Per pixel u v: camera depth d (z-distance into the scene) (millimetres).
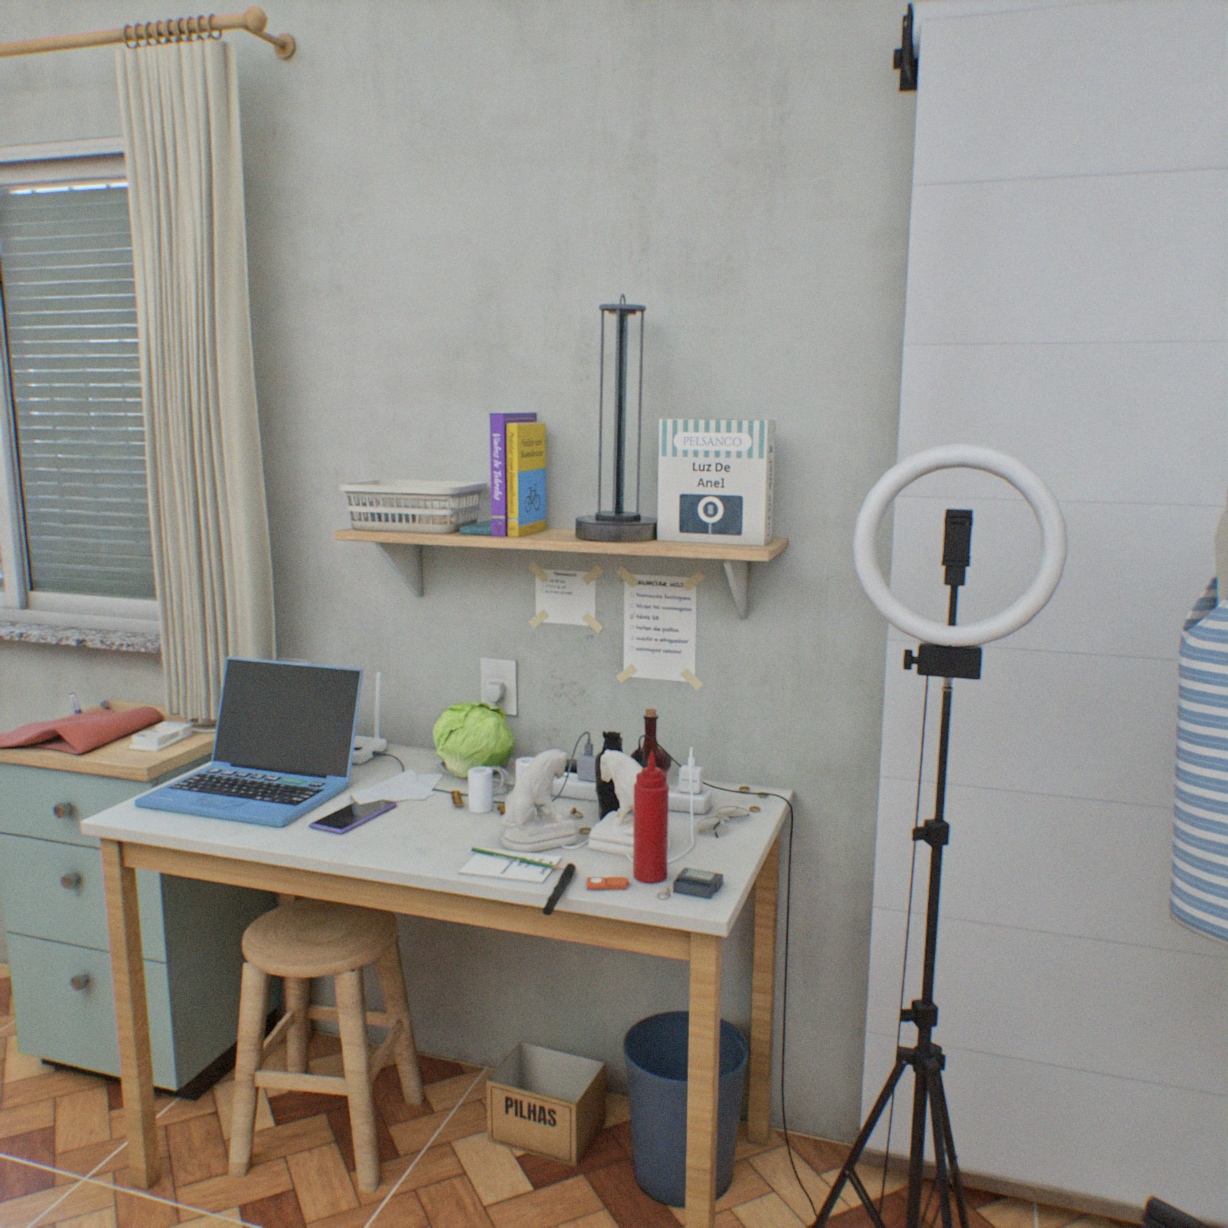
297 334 2309
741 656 2128
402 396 2258
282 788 2073
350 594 2384
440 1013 2511
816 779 2125
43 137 2421
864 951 2158
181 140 2122
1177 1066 1877
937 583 1862
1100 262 1698
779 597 2083
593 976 2364
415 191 2167
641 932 1667
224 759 2208
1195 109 1625
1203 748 1440
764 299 1991
